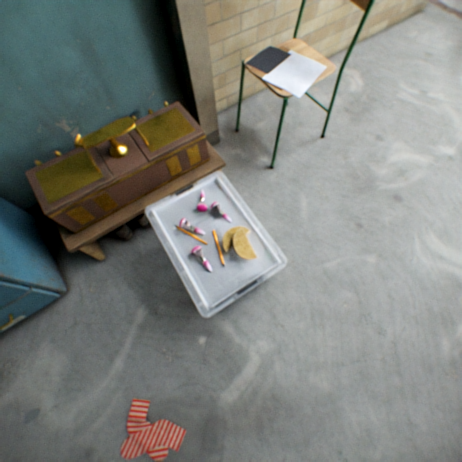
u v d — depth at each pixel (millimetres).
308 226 1335
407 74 1870
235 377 1040
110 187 961
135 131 1034
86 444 943
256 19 1330
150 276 1212
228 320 1133
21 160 1050
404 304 1172
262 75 1140
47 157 1106
